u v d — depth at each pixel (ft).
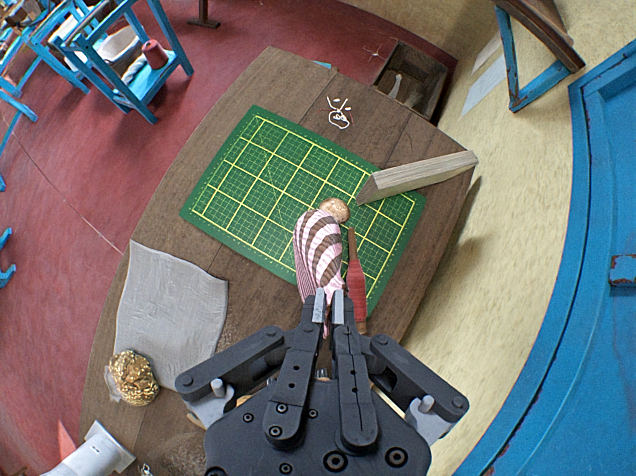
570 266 0.547
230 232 1.235
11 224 3.124
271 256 1.241
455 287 1.206
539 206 0.814
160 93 3.729
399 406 0.327
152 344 1.118
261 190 1.266
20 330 2.928
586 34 0.489
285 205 1.268
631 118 0.339
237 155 1.272
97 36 1.538
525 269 0.771
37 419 2.632
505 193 1.113
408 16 3.570
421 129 1.383
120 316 1.142
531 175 0.931
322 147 1.311
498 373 0.647
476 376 0.736
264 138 1.291
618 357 0.271
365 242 1.284
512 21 1.639
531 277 0.721
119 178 3.538
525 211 0.900
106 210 3.470
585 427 0.256
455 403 0.250
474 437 0.557
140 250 1.183
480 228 1.229
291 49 4.002
